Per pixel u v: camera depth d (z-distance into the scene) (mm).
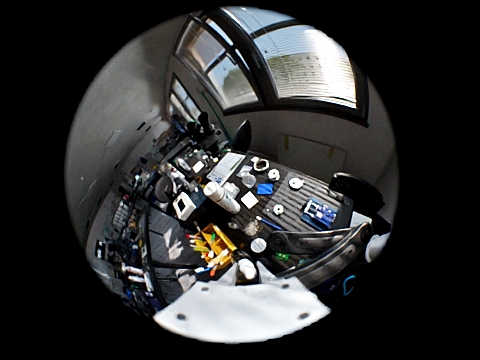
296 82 403
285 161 1100
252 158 689
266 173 553
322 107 405
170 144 6651
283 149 1038
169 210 1238
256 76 573
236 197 548
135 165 5715
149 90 1291
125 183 5361
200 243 395
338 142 470
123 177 5128
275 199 432
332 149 550
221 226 472
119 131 1462
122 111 980
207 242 381
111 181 3577
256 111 945
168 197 1051
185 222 394
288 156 1028
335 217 224
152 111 2853
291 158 1005
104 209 2656
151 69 642
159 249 1375
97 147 719
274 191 462
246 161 698
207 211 460
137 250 616
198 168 971
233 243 387
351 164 439
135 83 645
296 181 426
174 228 1595
